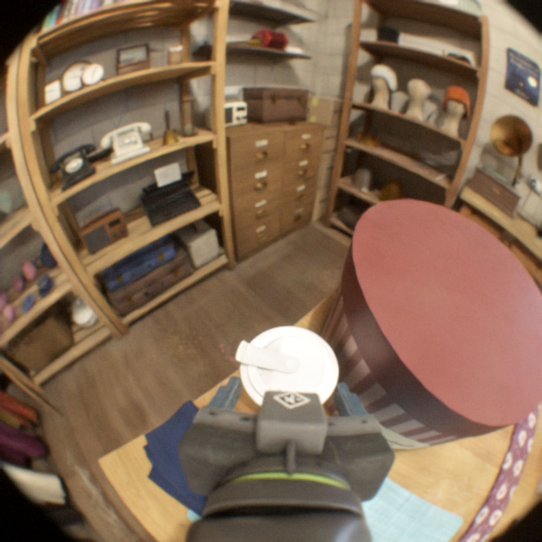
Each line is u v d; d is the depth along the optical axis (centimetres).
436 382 11.6
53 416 58.2
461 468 17.6
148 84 79.0
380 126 151.7
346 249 181.7
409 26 73.9
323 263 168.3
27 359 57.6
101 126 74.9
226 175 110.9
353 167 192.9
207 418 10.7
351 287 19.8
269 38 85.0
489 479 12.9
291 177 148.1
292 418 8.8
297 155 139.2
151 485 16.6
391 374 14.4
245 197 129.8
